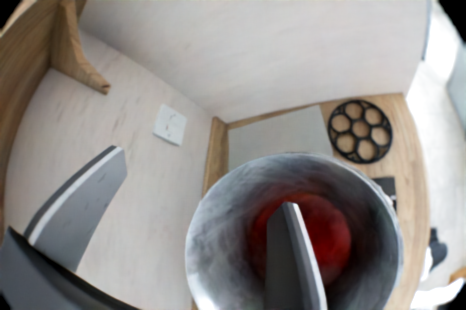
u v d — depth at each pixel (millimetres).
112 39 212
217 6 176
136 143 302
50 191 144
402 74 179
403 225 177
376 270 113
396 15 73
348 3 112
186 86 385
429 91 515
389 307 114
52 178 150
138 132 306
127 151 283
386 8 76
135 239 272
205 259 260
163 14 183
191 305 350
